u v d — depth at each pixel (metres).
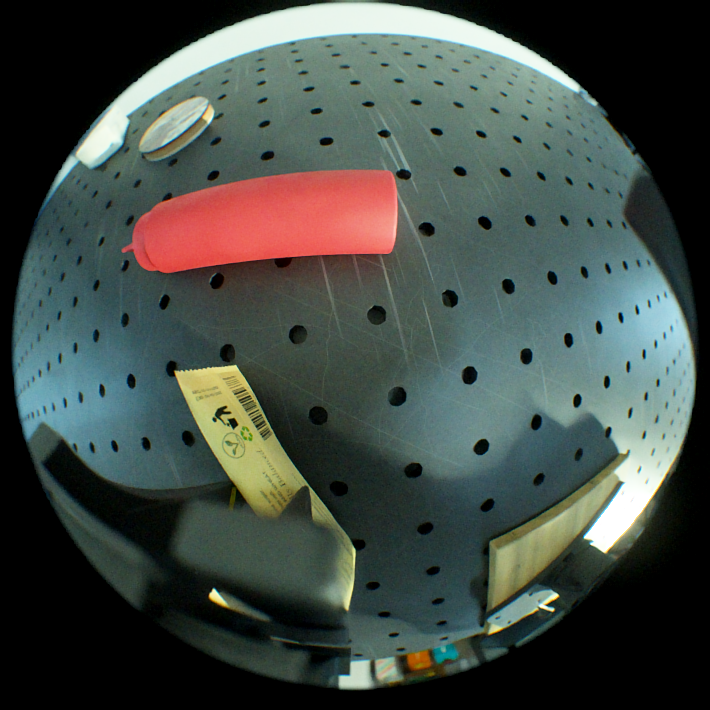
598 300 0.175
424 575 0.158
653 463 0.163
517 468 0.165
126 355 0.167
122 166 0.181
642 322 0.175
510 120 0.189
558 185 0.183
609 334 0.173
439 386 0.168
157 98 0.194
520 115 0.190
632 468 0.163
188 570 0.060
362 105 0.185
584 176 0.186
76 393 0.163
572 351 0.171
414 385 0.168
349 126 0.182
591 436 0.166
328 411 0.167
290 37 0.192
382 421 0.167
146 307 0.170
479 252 0.175
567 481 0.163
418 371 0.169
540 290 0.174
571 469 0.164
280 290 0.171
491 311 0.172
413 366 0.169
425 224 0.180
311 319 0.170
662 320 0.176
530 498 0.163
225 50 0.173
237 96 0.187
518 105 0.193
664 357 0.173
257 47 0.195
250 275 0.172
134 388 0.165
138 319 0.169
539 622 0.573
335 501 0.162
